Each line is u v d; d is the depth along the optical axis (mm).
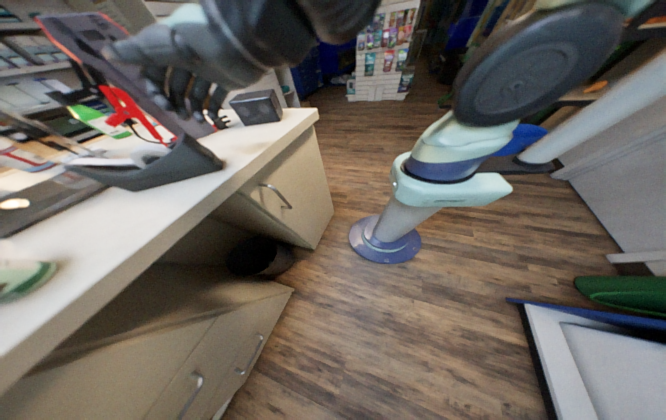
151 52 137
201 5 110
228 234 920
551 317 624
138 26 2365
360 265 935
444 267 879
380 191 1329
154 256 184
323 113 2751
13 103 1513
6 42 1352
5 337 122
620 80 1023
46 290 146
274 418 590
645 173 847
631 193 871
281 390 635
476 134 231
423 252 947
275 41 120
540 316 629
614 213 907
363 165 1602
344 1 99
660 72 177
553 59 145
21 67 1381
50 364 158
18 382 139
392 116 2350
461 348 661
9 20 1300
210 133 368
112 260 160
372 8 112
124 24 2384
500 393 574
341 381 635
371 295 825
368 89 2752
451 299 778
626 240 835
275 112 355
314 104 3155
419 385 607
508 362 622
